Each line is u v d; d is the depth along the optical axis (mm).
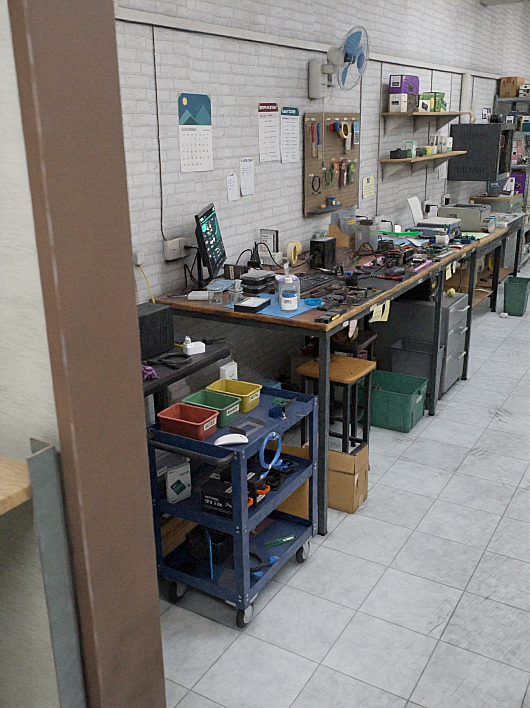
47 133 631
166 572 2503
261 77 3637
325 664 2279
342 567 2769
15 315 719
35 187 645
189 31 3092
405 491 3325
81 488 738
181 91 3106
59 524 740
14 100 636
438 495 3286
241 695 2162
